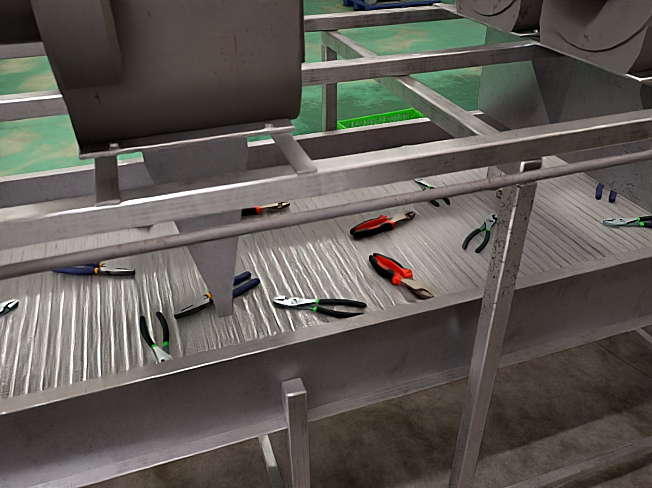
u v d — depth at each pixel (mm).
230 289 978
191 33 777
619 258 1197
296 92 872
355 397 1163
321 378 1103
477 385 1166
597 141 915
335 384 1126
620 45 1091
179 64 793
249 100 854
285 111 894
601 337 1306
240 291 1227
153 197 716
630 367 2331
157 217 729
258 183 751
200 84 817
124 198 714
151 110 813
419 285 1231
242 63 821
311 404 1133
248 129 868
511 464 1953
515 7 1360
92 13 695
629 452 1671
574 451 1995
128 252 715
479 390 1171
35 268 685
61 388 906
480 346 1124
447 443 2028
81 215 694
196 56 795
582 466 1633
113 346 1101
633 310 1340
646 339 2134
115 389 948
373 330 1081
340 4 8992
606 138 918
